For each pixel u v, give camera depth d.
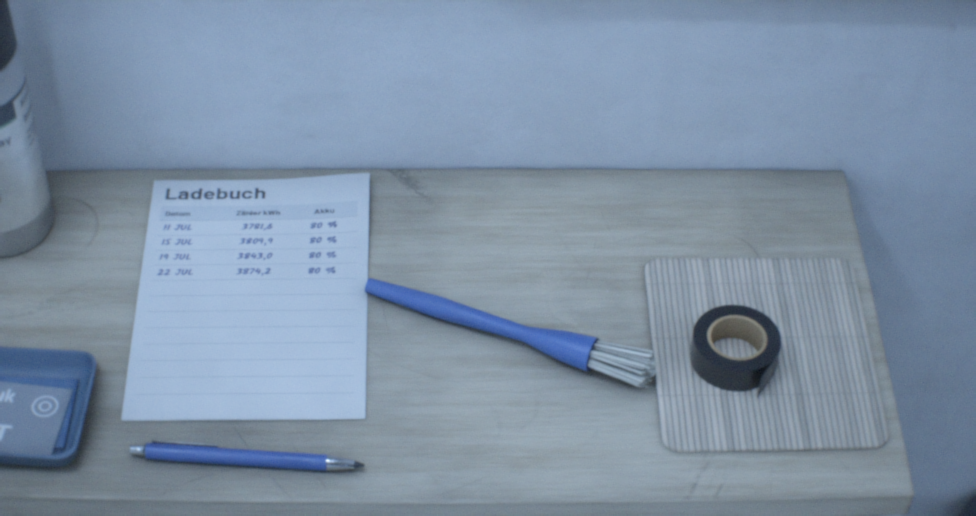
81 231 1.148
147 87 1.143
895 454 1.026
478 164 1.198
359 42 1.119
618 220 1.163
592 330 1.093
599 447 1.028
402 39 1.118
